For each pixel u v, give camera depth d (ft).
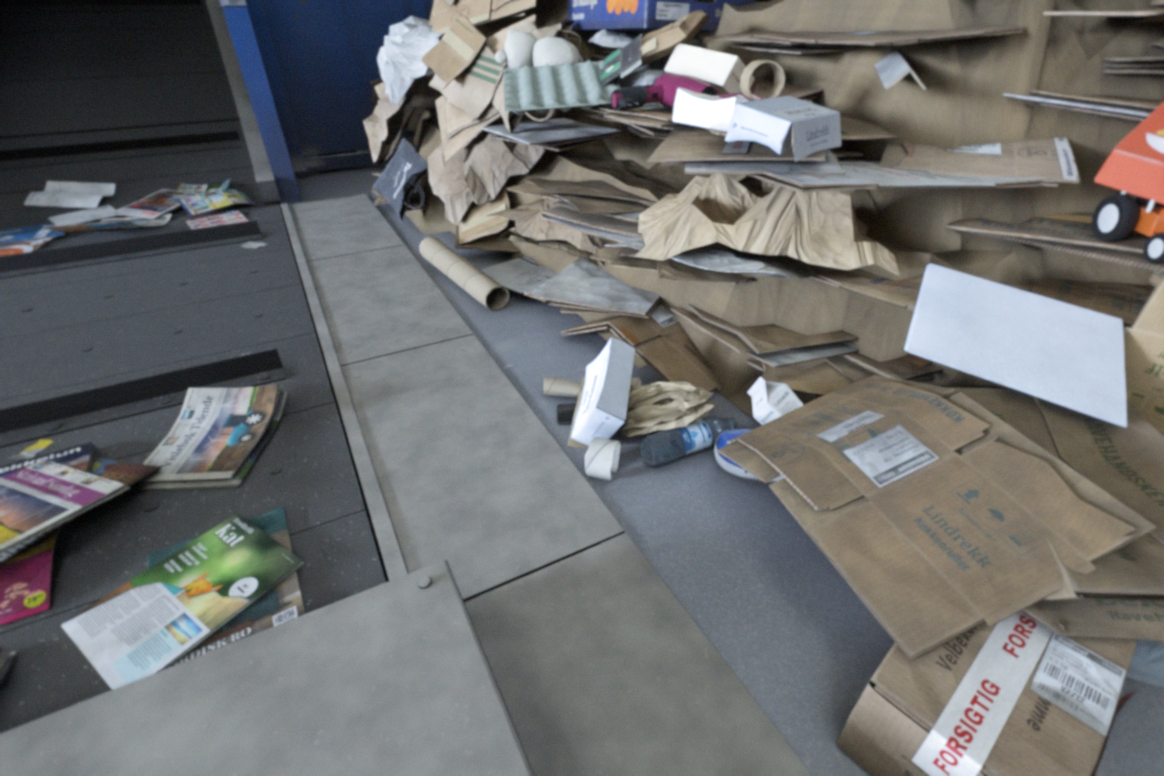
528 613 2.903
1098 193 4.153
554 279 5.380
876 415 3.026
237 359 4.630
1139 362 3.284
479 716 2.122
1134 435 2.891
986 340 3.254
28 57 9.934
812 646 2.762
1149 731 2.428
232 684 2.231
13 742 2.060
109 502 3.555
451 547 3.261
